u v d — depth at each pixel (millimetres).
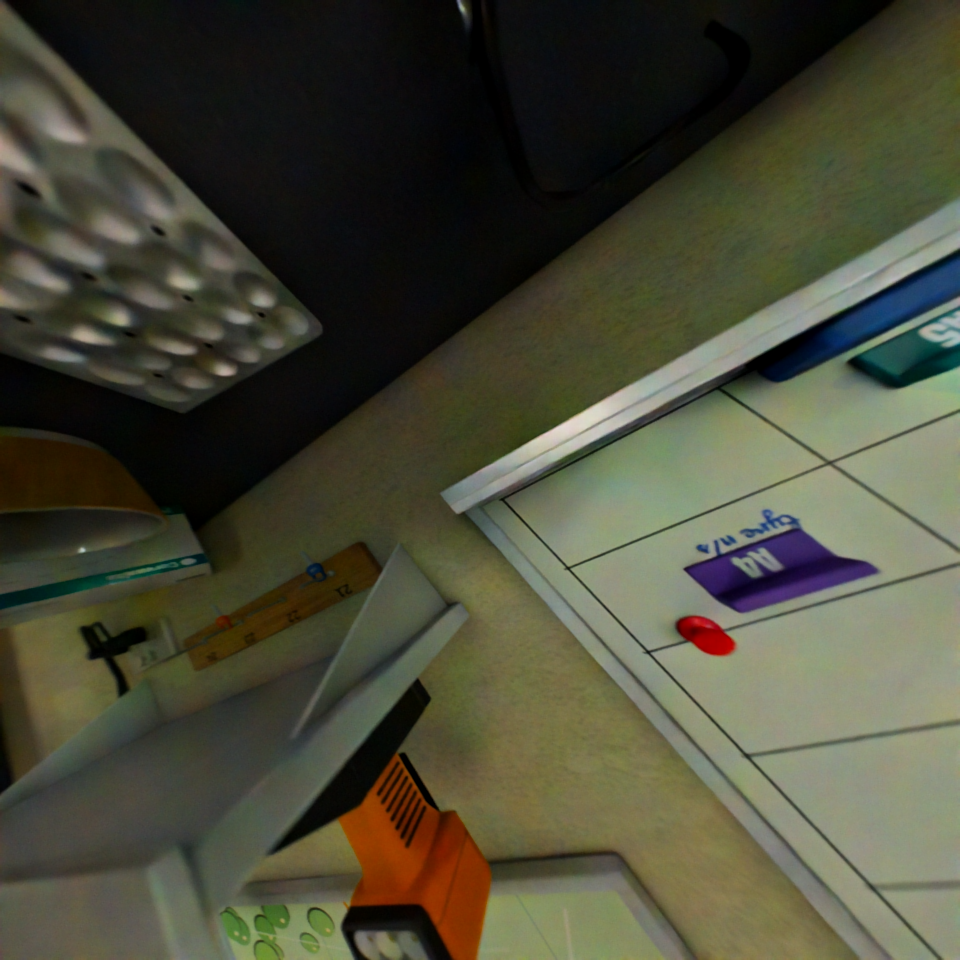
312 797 92
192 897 65
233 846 74
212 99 106
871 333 123
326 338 216
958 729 143
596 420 147
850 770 156
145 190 118
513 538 228
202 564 302
